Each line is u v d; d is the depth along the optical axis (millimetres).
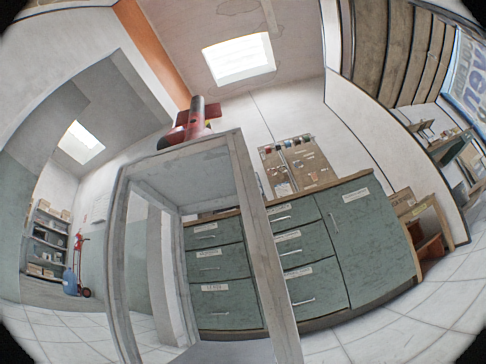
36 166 700
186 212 635
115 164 2853
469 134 572
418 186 855
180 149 380
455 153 773
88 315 609
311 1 1250
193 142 382
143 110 2381
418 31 516
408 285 485
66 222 2270
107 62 1406
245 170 312
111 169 2812
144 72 1166
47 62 205
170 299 719
